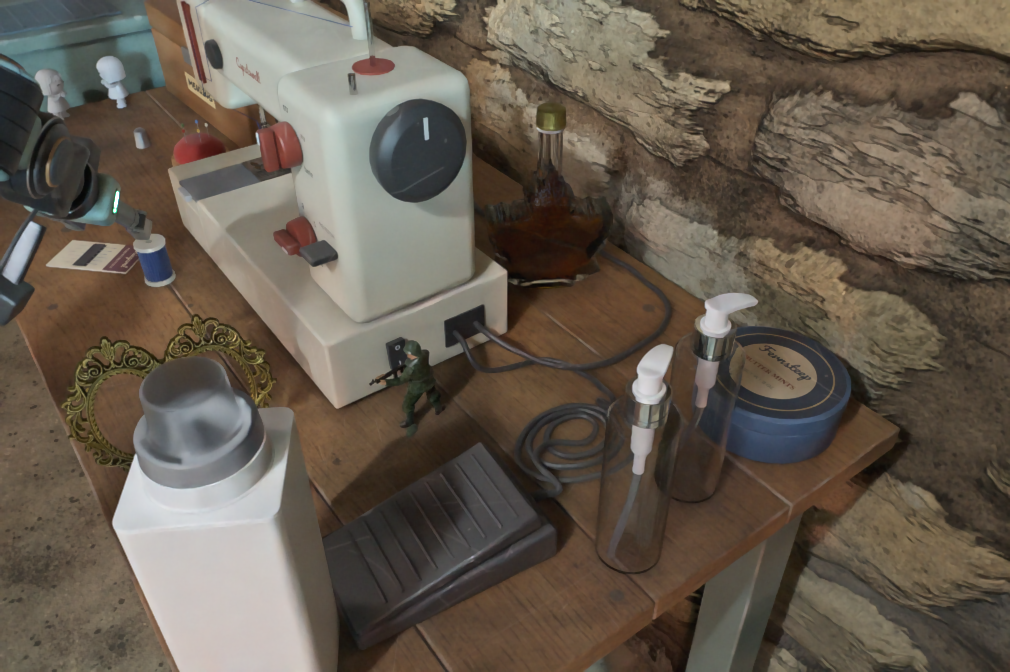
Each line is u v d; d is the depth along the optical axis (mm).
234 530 384
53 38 1204
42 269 883
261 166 903
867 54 657
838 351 775
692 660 944
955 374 705
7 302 531
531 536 570
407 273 676
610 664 1335
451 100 616
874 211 692
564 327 803
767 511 625
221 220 815
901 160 662
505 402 720
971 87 620
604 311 822
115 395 729
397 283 675
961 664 830
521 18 987
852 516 849
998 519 729
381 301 674
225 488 383
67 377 747
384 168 582
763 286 826
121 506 387
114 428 697
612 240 1032
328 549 576
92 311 825
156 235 850
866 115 672
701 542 603
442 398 724
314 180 623
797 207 753
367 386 713
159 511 385
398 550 564
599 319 812
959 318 687
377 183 614
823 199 727
